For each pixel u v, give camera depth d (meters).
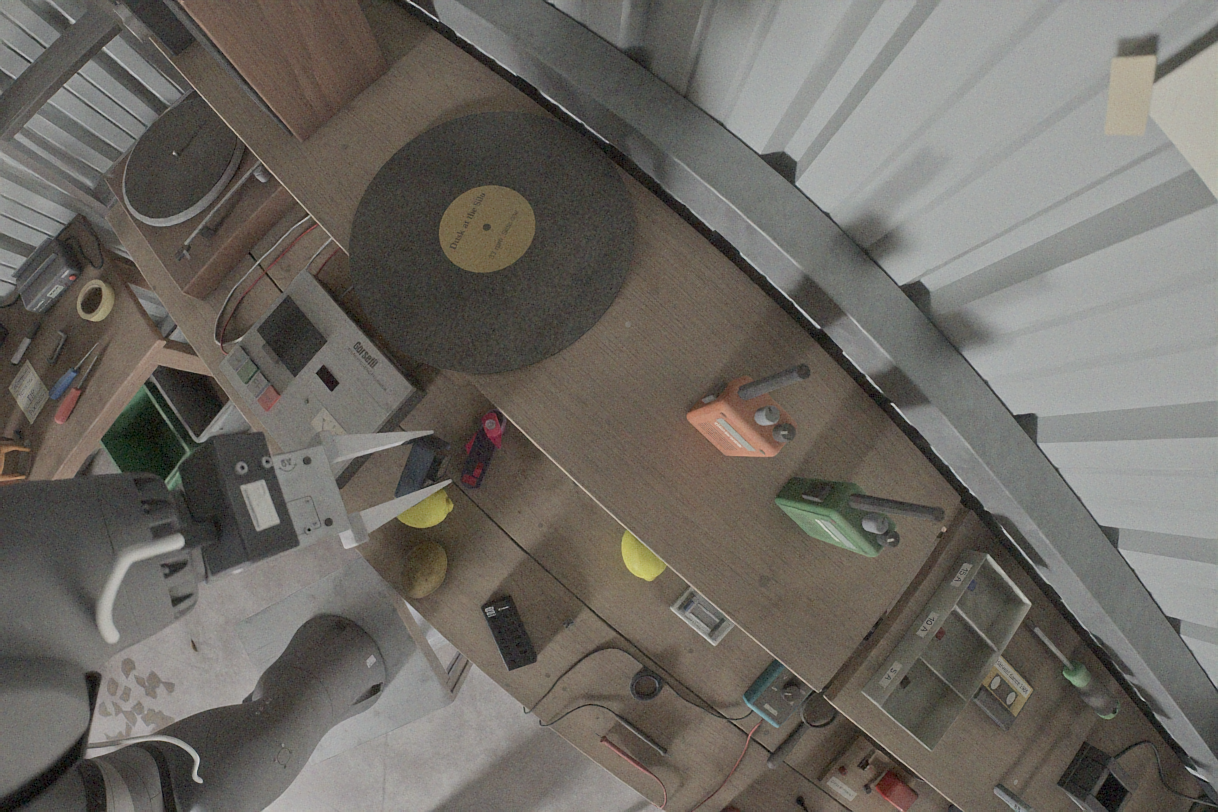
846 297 0.395
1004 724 0.398
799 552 0.422
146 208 0.666
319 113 0.431
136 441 1.385
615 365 0.433
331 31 0.367
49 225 0.869
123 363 0.826
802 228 0.401
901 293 0.400
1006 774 0.401
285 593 1.462
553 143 0.456
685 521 0.419
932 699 0.407
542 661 0.707
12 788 0.110
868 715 0.403
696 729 0.706
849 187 0.361
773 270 0.431
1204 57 0.116
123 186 0.670
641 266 0.448
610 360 0.434
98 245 0.850
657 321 0.441
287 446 0.642
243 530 0.184
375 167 0.445
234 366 0.644
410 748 1.418
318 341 0.683
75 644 0.149
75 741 0.140
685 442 0.428
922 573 0.437
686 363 0.438
